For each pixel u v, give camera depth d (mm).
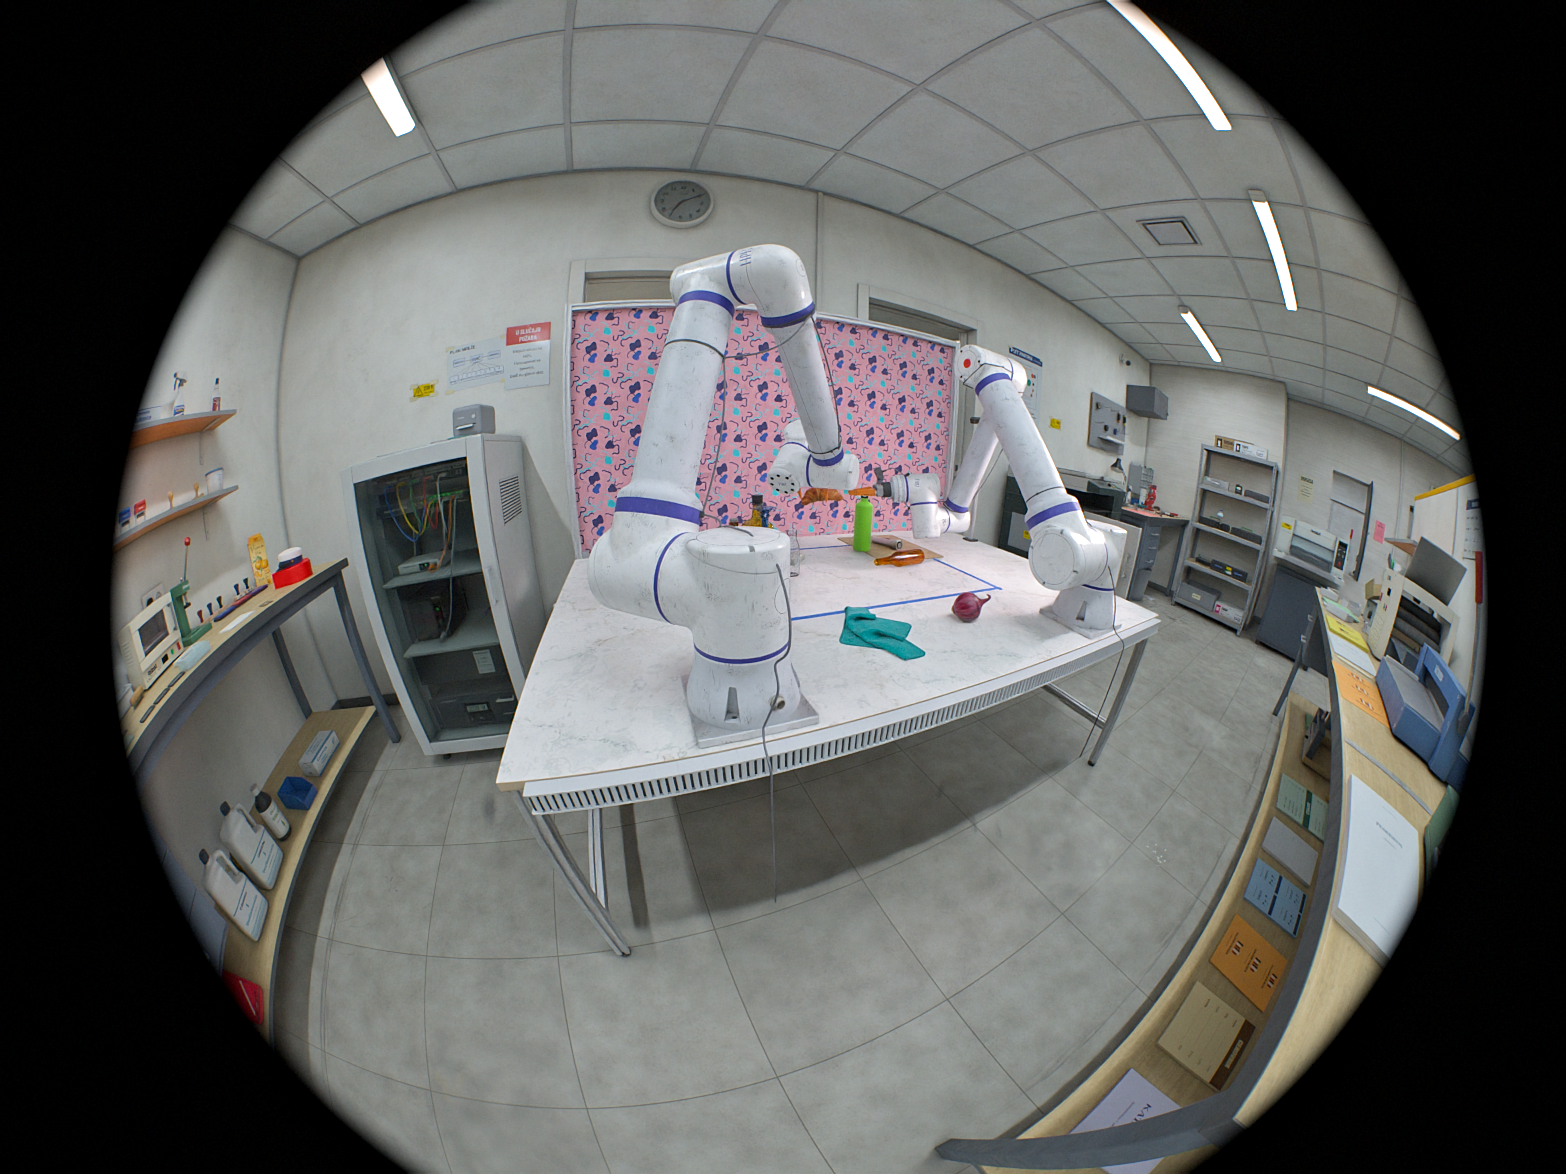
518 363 1359
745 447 1704
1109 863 969
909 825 1249
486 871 904
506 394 1391
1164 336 2269
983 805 1305
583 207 1150
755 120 889
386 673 1497
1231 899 522
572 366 1310
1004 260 2000
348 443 1070
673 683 780
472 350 1236
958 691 775
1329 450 1554
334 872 606
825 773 1492
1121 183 775
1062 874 979
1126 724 1644
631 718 670
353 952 406
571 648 887
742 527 676
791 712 677
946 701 744
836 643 954
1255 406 2082
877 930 896
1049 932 802
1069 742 1578
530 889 896
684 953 811
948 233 1804
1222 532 2602
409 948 544
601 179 1107
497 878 894
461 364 1237
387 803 994
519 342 1322
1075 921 811
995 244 1808
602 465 1508
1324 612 757
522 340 1324
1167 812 1094
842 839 1204
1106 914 799
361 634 1374
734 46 434
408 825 948
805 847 1175
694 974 757
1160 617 2942
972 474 1313
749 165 1239
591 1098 373
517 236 1086
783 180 1387
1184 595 3119
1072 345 2544
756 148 1099
